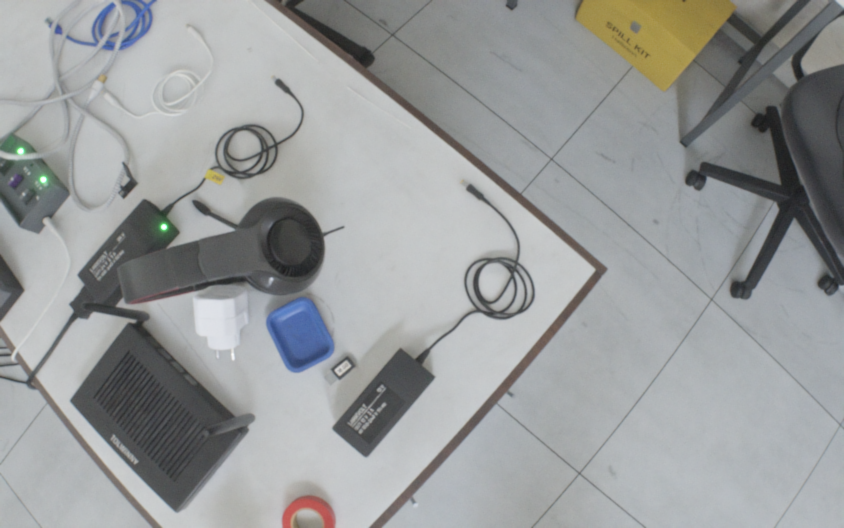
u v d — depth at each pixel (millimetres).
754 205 1437
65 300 598
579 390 1326
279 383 582
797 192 1287
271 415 575
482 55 1525
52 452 1266
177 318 596
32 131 648
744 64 1388
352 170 636
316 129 647
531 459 1289
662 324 1363
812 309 1371
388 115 651
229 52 671
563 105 1493
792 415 1306
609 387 1328
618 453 1291
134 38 667
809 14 1269
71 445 1273
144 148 641
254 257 465
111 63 663
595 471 1281
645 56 1447
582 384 1330
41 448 1267
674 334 1357
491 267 612
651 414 1312
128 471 556
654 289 1383
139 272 441
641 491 1269
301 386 582
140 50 673
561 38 1542
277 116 651
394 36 1537
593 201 1433
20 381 1301
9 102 652
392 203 628
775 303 1375
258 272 471
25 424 1280
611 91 1506
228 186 631
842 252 947
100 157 639
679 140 1476
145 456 533
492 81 1507
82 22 686
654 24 1320
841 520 1234
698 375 1333
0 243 613
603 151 1465
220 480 557
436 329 597
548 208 1428
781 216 1317
